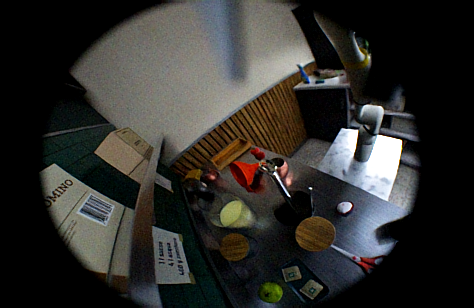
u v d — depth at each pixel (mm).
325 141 1498
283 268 270
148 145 441
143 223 103
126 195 177
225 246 350
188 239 389
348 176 446
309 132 1579
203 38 617
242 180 665
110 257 66
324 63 1110
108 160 285
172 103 760
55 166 71
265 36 784
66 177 79
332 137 1286
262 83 1005
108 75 467
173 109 782
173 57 611
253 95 1019
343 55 144
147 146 425
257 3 558
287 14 712
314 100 1091
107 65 432
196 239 424
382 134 732
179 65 657
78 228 60
